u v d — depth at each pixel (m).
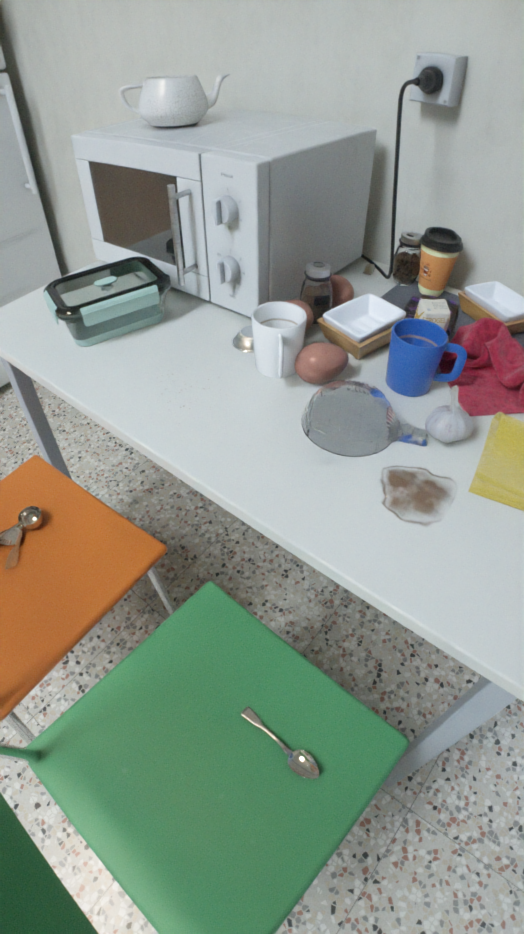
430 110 0.770
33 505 0.931
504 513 0.551
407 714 1.078
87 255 1.742
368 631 1.223
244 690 0.695
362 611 1.262
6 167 1.457
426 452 0.619
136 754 0.632
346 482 0.586
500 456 0.604
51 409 1.825
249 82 0.944
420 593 0.484
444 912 0.808
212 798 0.595
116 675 0.709
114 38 1.072
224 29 0.898
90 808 0.582
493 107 0.706
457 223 0.868
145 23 0.995
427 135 0.801
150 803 0.589
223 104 1.016
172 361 0.757
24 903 0.329
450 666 1.152
